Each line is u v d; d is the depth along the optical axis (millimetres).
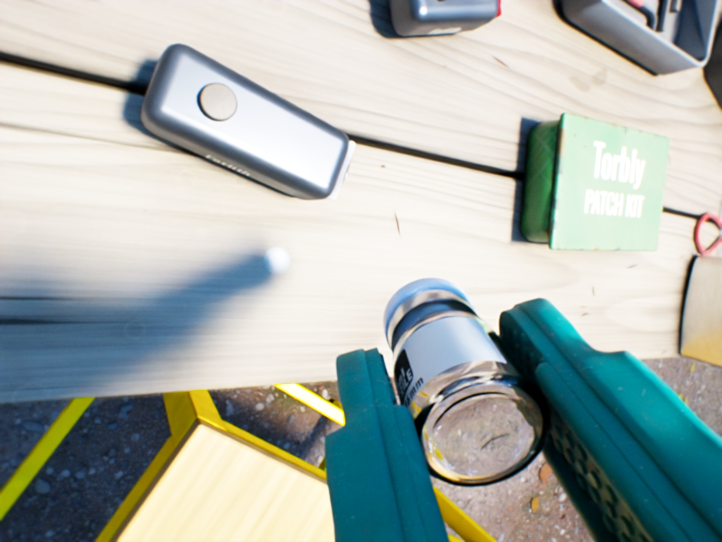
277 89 201
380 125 229
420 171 244
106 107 171
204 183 191
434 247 254
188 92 152
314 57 208
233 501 335
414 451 75
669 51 295
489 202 270
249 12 192
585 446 70
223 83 157
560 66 286
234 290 203
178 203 187
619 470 64
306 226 216
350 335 235
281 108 168
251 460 338
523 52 270
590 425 71
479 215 268
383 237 237
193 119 154
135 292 183
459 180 257
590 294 329
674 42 331
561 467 89
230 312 203
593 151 267
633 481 62
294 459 393
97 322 178
